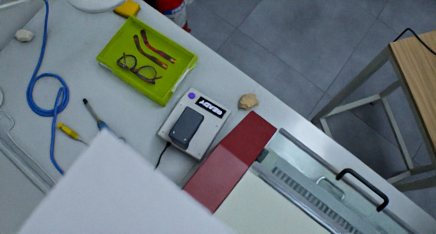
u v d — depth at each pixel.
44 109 1.057
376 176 1.013
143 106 1.061
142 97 1.067
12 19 1.086
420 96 1.038
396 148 1.947
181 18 1.754
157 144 1.033
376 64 1.191
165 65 1.080
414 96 1.038
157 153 1.027
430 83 1.049
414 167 1.919
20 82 1.078
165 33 1.119
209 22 2.128
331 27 2.129
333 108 1.690
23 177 0.919
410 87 1.045
